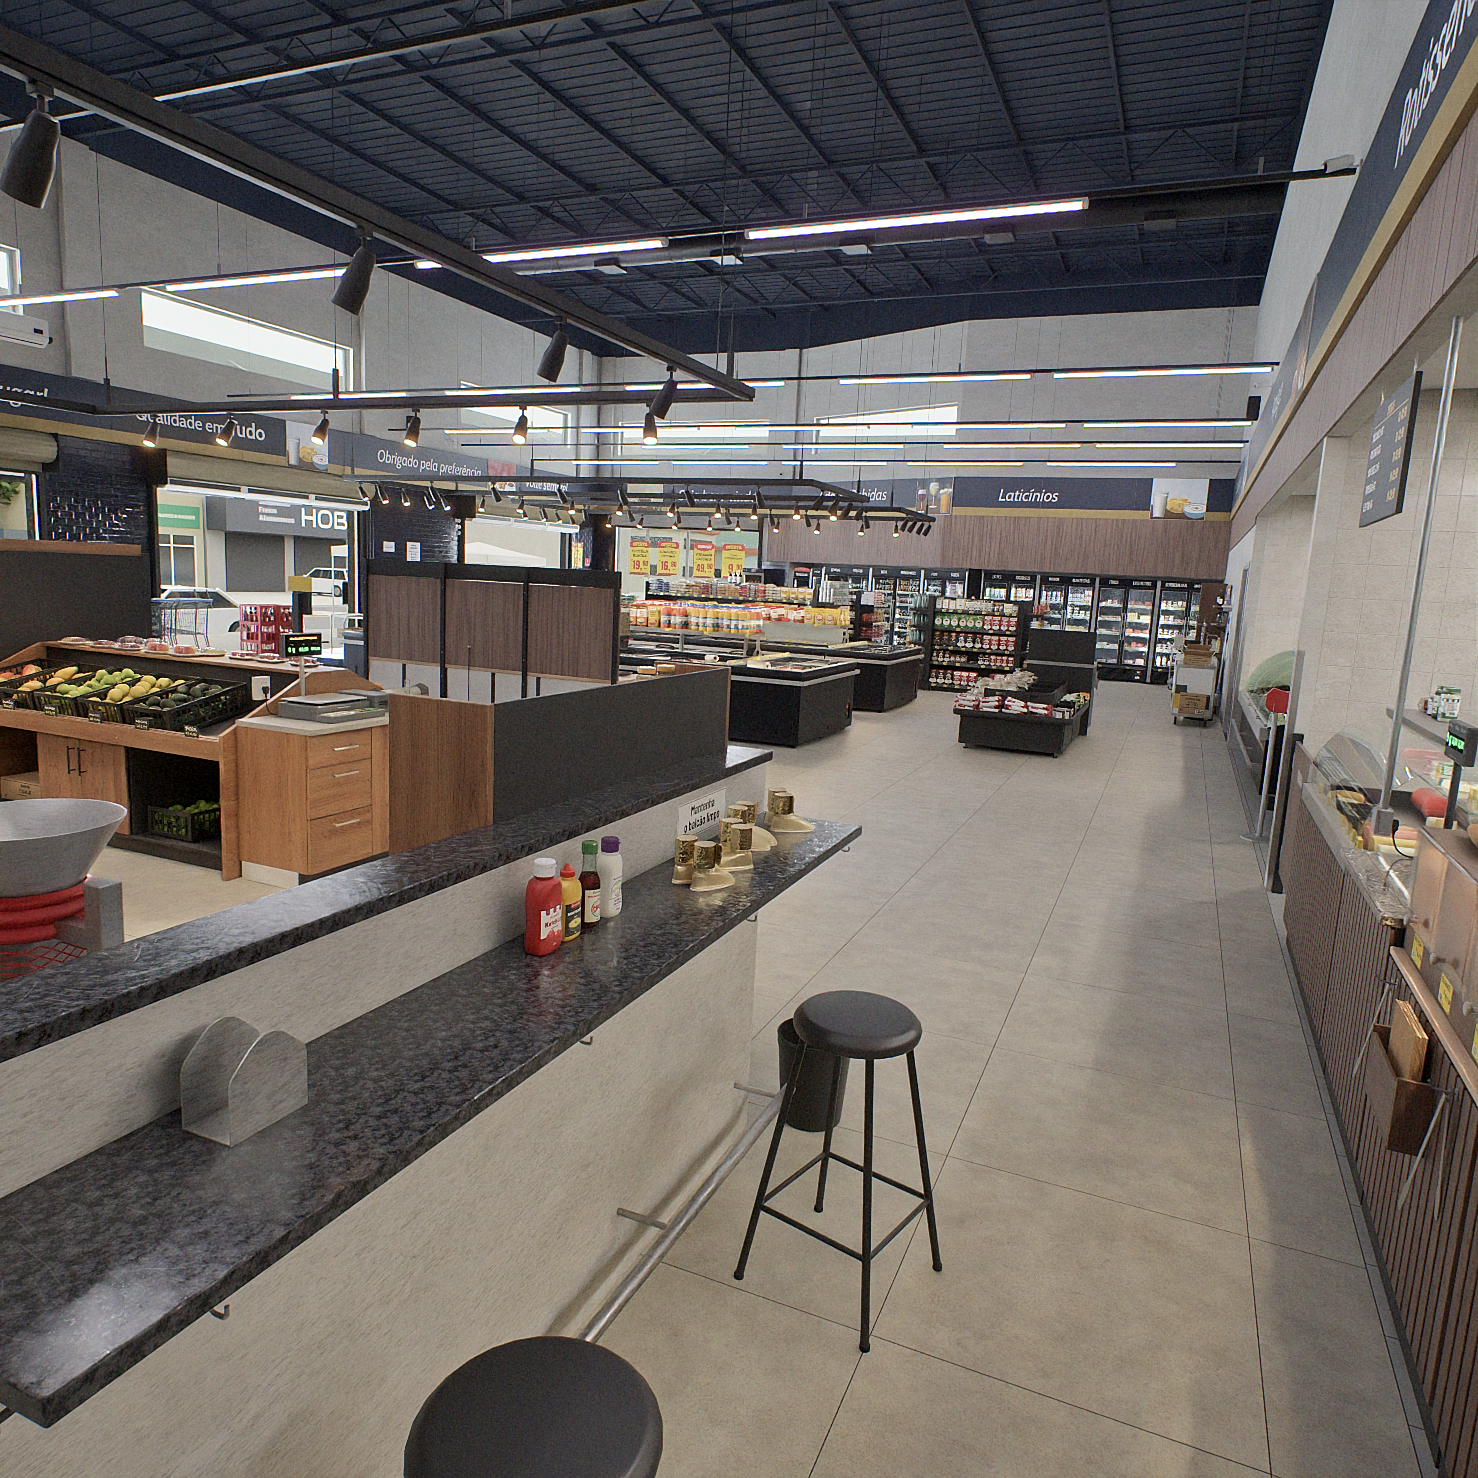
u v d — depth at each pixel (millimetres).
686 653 12006
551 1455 1231
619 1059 2458
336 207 2776
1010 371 11756
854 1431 2159
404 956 1705
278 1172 1200
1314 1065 3977
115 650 6567
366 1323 1716
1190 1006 4490
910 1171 3124
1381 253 4283
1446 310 3330
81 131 13813
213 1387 1433
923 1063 3831
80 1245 1059
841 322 23557
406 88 13743
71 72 2106
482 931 1897
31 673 6436
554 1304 2296
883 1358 2366
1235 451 19404
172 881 5479
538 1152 2163
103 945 1460
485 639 8514
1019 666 16630
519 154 15801
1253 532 12211
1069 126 13892
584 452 26246
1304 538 11692
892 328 22497
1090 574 21559
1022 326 20649
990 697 11112
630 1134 2557
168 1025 1304
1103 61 12140
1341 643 6035
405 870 1757
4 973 1475
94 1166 1194
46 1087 1165
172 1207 1127
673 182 16593
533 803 2224
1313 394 6803
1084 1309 2561
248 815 5507
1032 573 22028
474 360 22145
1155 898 6063
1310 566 6051
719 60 12596
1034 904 5831
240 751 5471
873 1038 2402
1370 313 4643
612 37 10604
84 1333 941
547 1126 2186
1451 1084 2227
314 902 1573
